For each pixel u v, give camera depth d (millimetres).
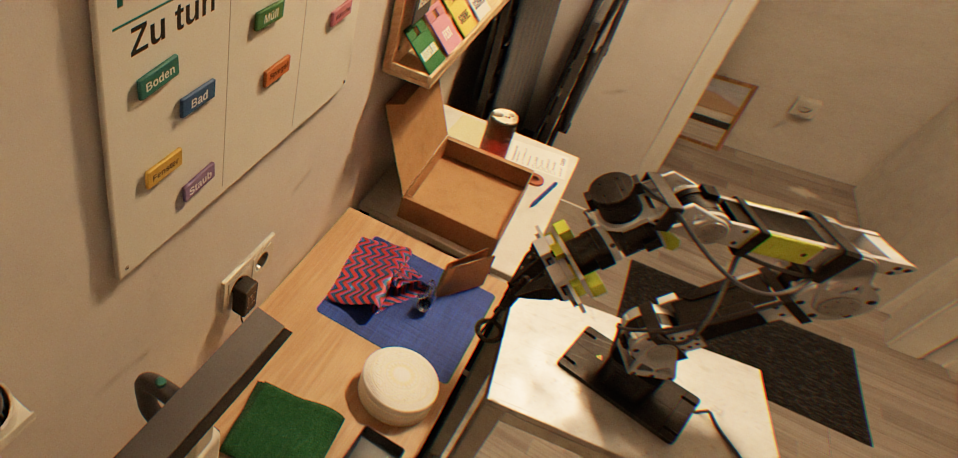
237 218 1012
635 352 1009
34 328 704
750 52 2771
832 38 2575
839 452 1829
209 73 746
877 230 2436
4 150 562
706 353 1144
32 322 696
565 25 2317
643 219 848
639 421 1037
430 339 1179
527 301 1258
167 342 997
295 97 962
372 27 1147
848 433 1870
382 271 1257
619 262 2430
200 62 722
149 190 746
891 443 1857
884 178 2561
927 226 2205
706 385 1092
